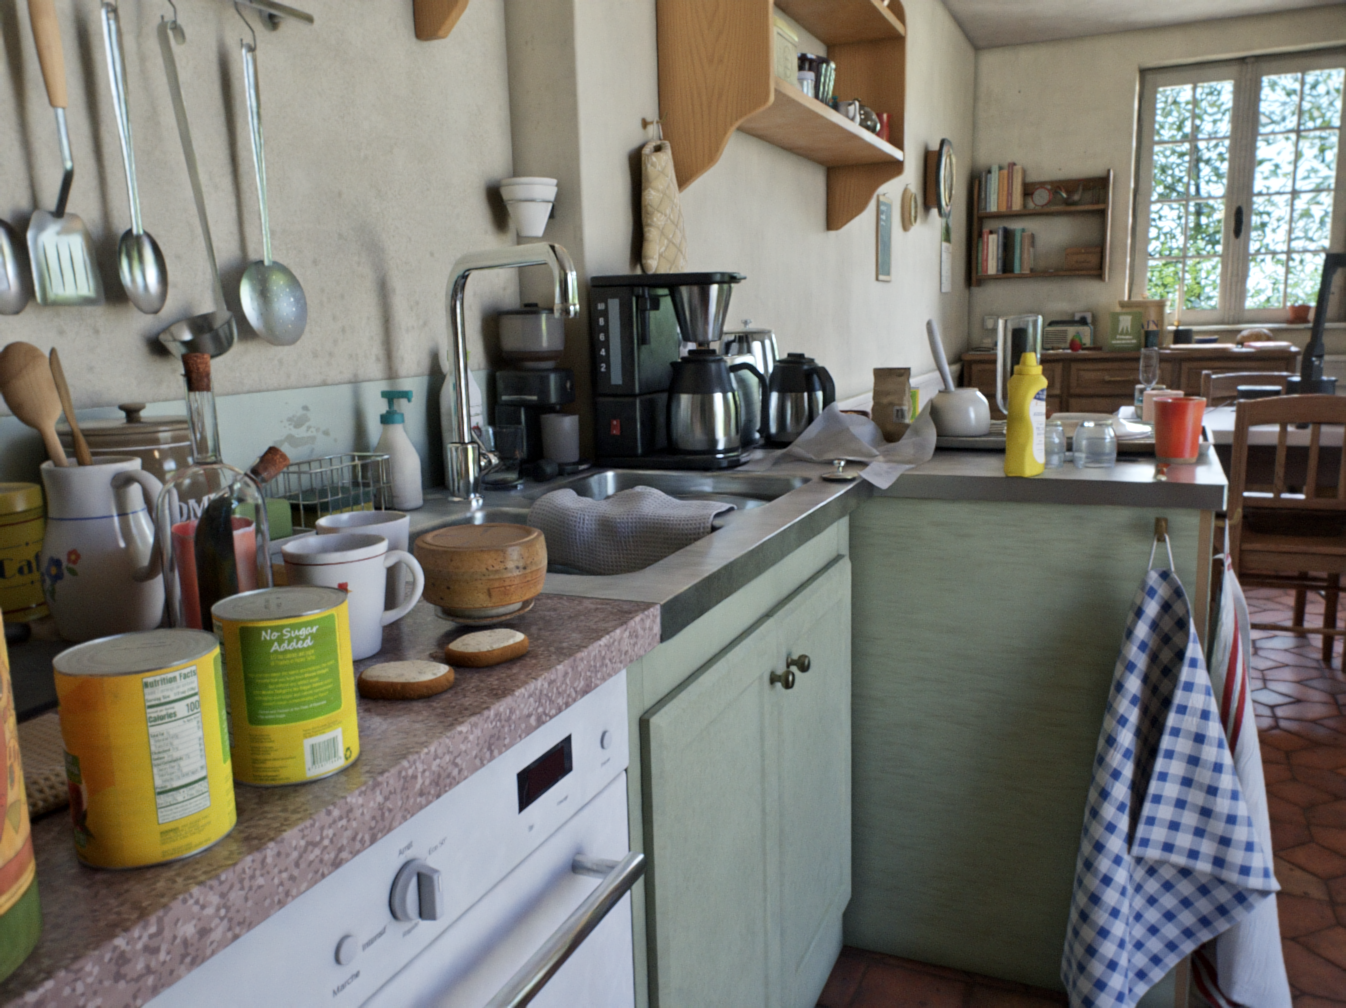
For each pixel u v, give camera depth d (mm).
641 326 1839
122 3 1200
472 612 925
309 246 1475
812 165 3129
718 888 1264
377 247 1603
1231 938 1682
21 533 996
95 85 1173
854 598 1846
